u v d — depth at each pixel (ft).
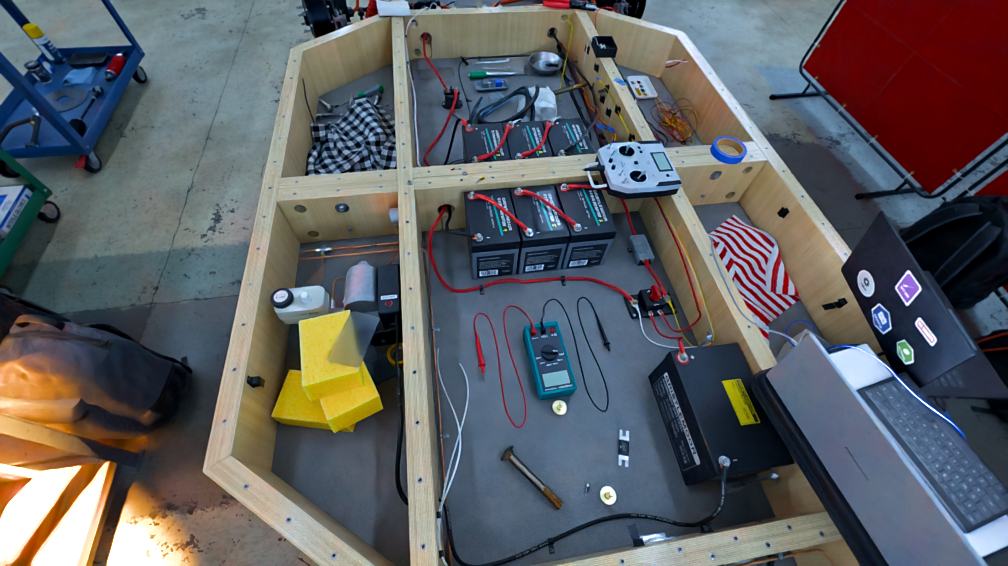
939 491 2.386
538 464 3.153
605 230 3.740
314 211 3.856
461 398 3.402
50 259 6.159
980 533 2.307
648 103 5.728
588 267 4.173
